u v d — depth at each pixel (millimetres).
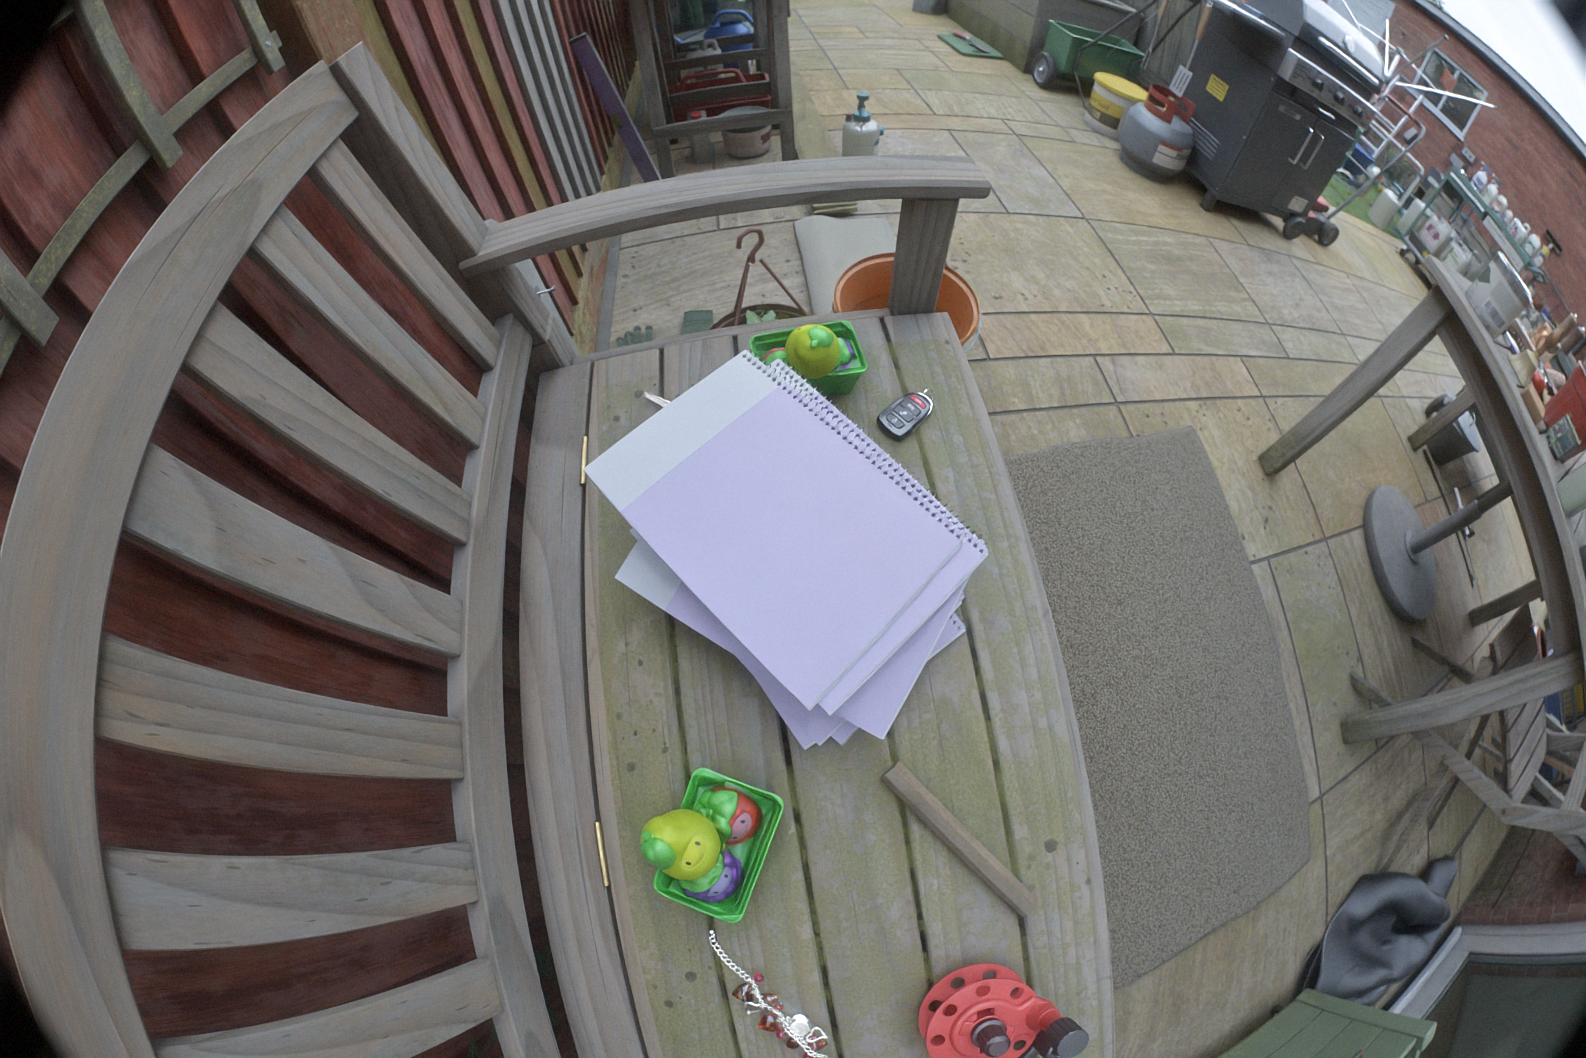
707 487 400
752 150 1477
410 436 463
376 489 298
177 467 133
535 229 428
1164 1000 617
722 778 382
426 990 200
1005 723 442
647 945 368
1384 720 652
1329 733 790
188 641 170
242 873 119
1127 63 1606
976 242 1325
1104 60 1616
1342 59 639
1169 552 965
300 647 284
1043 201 1430
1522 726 312
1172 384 1142
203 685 135
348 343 276
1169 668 875
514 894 324
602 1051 320
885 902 385
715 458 411
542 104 810
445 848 279
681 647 473
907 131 1596
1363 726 715
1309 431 865
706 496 397
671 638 487
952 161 457
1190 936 660
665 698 456
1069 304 1236
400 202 332
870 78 1825
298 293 220
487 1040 293
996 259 1298
